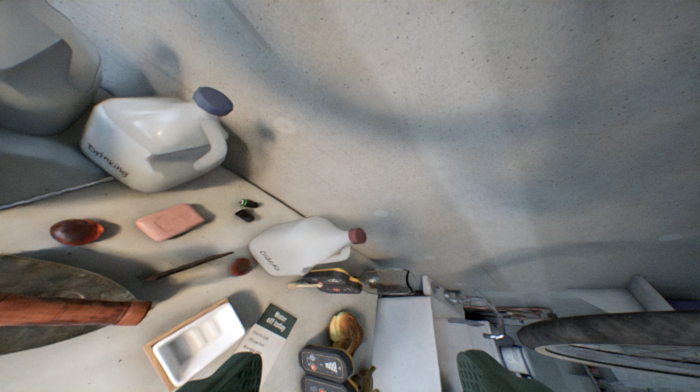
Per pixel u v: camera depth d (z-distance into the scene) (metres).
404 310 0.959
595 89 0.306
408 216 0.643
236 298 0.446
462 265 0.884
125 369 0.298
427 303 0.926
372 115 0.389
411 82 0.333
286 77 0.354
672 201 0.453
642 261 0.663
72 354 0.270
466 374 0.085
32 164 0.304
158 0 0.293
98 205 0.340
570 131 0.361
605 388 2.276
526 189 0.484
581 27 0.256
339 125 0.416
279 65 0.340
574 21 0.253
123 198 0.367
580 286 0.889
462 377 0.089
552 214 0.542
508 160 0.427
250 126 0.449
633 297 0.806
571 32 0.261
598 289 0.871
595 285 0.859
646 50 0.264
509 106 0.342
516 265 0.812
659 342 0.257
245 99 0.399
